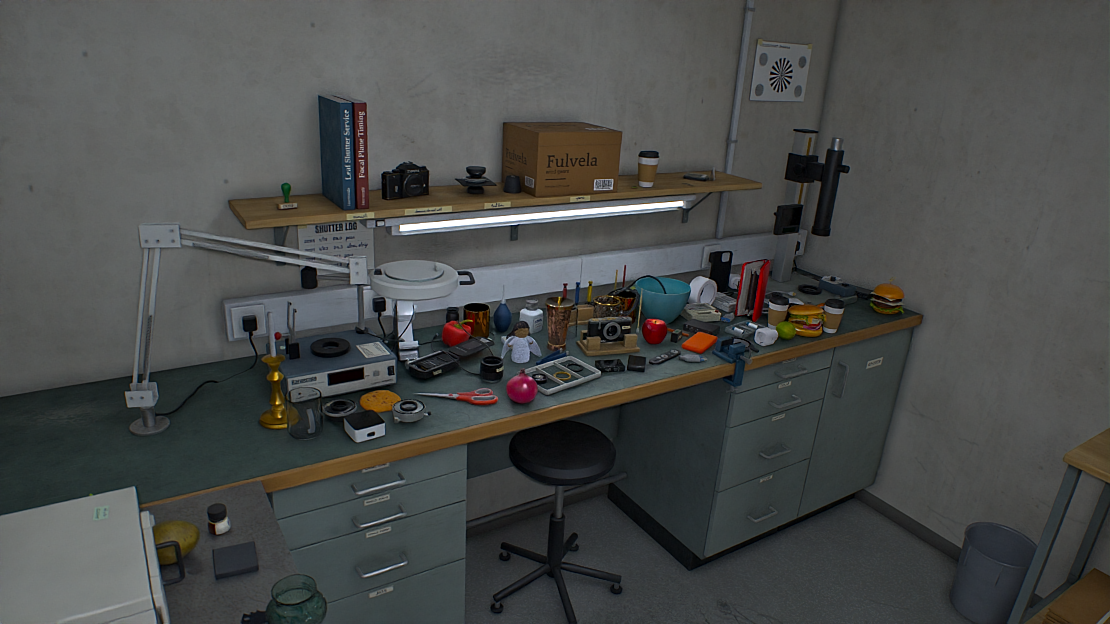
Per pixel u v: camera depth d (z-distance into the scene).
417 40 1.951
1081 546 2.230
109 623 0.876
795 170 2.646
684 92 2.496
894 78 2.613
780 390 2.353
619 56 2.308
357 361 1.811
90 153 1.632
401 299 1.563
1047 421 2.320
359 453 1.577
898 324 2.573
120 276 1.753
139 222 1.736
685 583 2.490
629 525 2.777
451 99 2.060
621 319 2.162
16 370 1.693
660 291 2.494
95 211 1.677
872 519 2.889
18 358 1.687
